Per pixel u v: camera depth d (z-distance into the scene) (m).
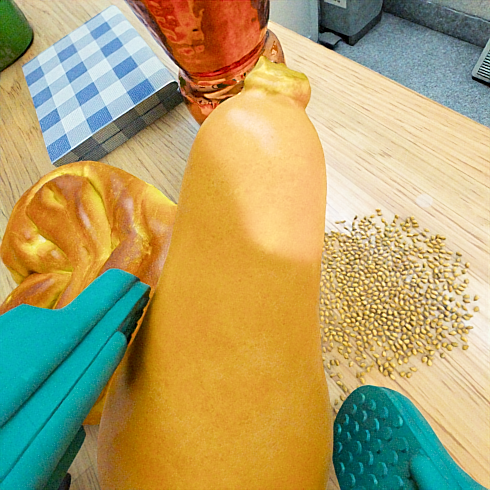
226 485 0.052
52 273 0.140
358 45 1.420
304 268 0.053
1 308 0.135
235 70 0.147
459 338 0.122
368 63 1.360
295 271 0.052
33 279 0.141
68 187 0.154
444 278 0.132
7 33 0.313
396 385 0.122
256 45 0.141
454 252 0.135
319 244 0.057
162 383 0.055
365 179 0.161
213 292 0.051
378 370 0.126
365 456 0.069
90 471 0.142
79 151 0.217
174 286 0.056
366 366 0.128
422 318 0.127
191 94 0.163
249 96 0.051
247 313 0.051
